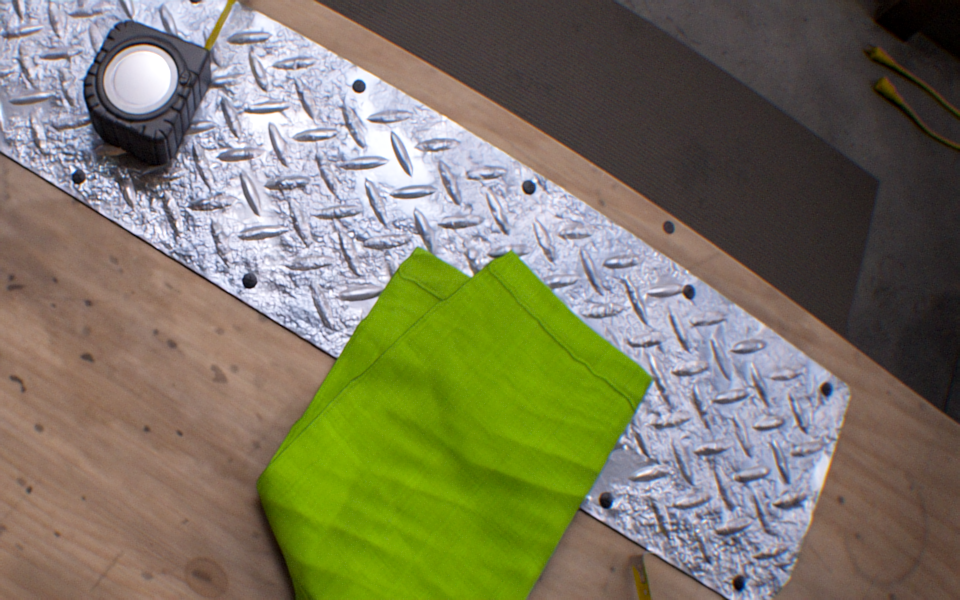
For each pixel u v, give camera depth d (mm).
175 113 435
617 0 1471
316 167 463
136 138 435
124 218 455
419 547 414
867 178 1402
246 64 476
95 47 477
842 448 433
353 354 437
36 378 437
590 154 1395
